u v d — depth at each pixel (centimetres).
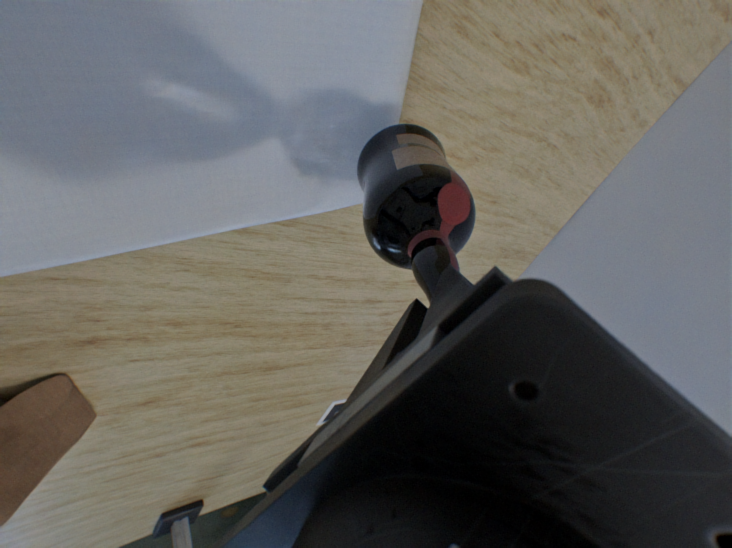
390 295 47.6
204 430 47.9
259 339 40.8
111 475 44.6
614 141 48.7
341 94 24.3
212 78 20.7
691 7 38.6
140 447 43.6
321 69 22.7
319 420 63.2
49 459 32.7
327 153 26.8
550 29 31.8
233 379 43.5
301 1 19.9
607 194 54.0
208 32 19.3
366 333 51.1
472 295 6.2
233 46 20.1
